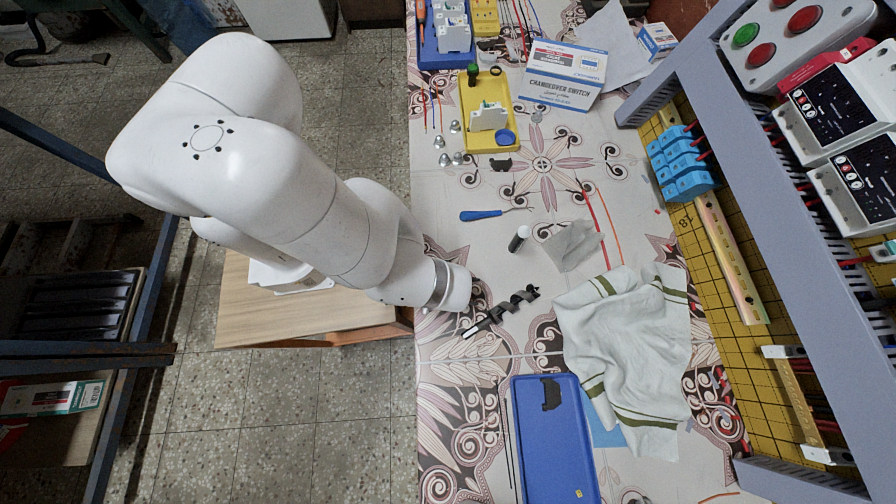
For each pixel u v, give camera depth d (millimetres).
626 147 653
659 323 515
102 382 977
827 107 324
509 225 584
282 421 1118
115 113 1653
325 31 1779
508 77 727
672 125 582
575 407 467
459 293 417
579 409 462
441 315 521
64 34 1771
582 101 660
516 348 502
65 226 1376
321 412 1129
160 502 1025
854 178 305
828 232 368
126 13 1535
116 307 1070
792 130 369
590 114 686
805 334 351
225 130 168
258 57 231
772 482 380
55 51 1835
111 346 966
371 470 1064
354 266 263
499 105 601
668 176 532
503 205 600
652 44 685
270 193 172
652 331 504
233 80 218
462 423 462
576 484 431
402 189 1482
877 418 296
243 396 1147
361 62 1800
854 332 313
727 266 485
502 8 822
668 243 567
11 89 1720
